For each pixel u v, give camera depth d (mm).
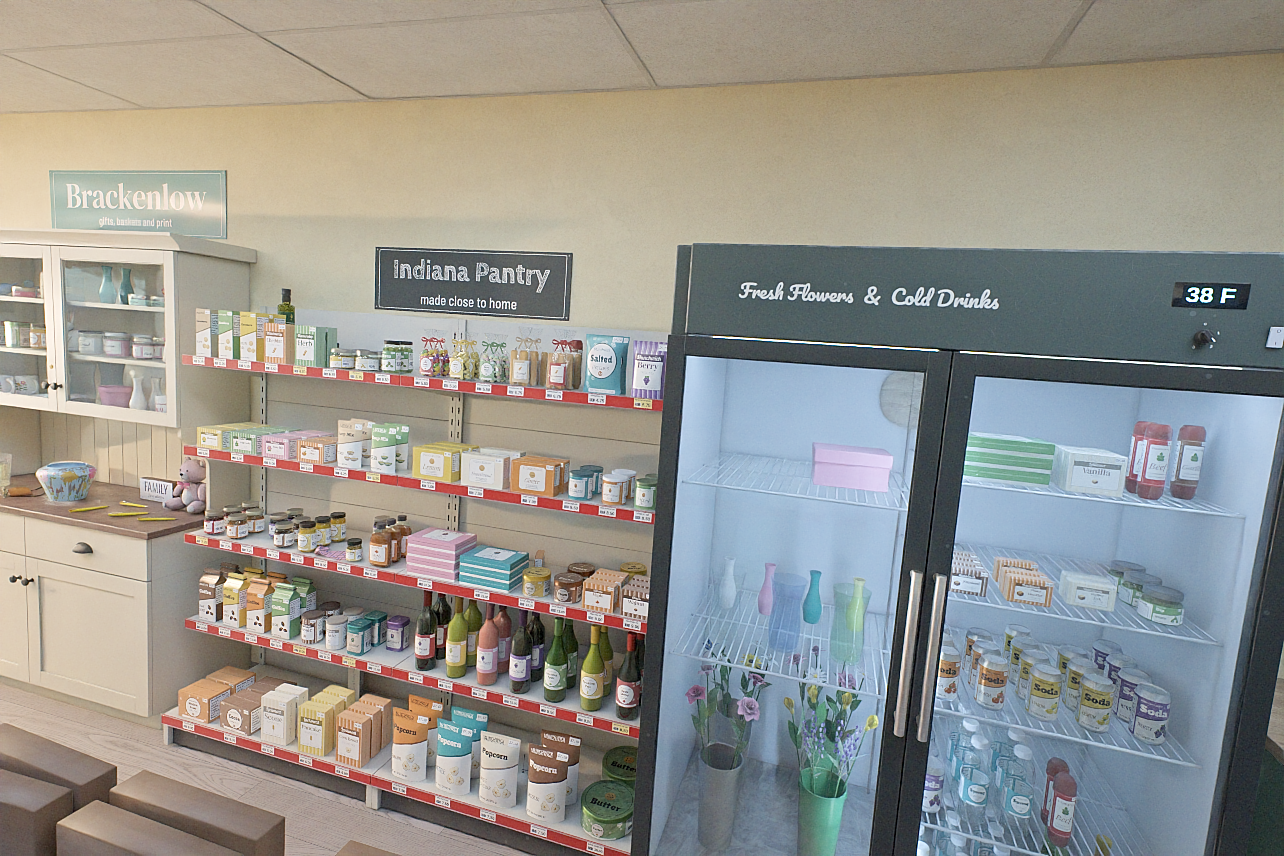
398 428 2377
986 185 2005
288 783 2425
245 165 2825
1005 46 1826
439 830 2243
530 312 2490
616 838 2072
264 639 2503
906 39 1820
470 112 2491
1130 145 1891
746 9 1718
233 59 2309
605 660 2224
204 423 2736
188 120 2892
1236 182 1829
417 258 2614
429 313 2626
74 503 2847
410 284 2635
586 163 2374
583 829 2107
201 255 2652
